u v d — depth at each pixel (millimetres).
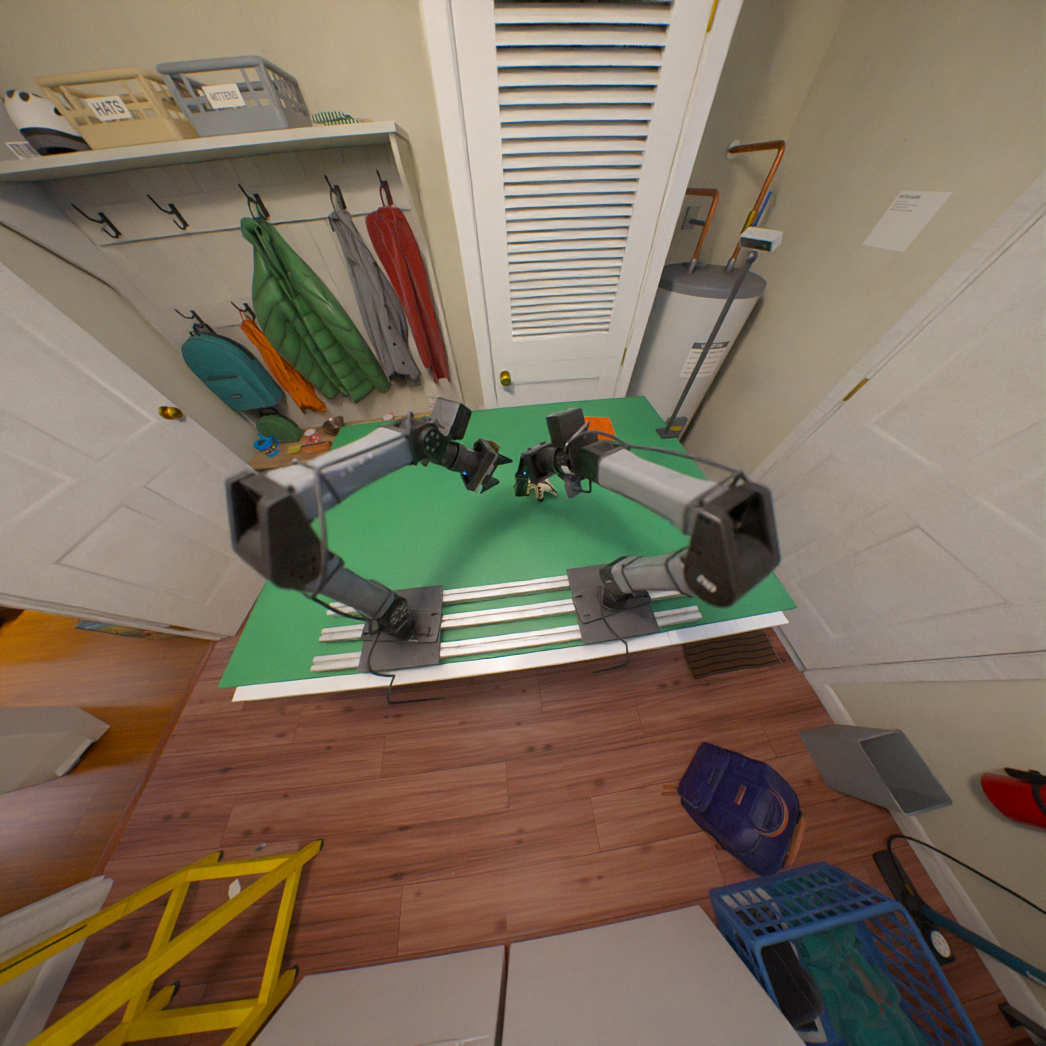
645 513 814
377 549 766
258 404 1461
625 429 1069
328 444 1631
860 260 858
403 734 1145
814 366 1049
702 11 513
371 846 936
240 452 1613
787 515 1250
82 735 1078
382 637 577
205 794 1024
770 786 751
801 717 1122
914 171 710
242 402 1429
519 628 625
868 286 850
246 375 1352
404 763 1083
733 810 769
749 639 1323
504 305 944
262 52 738
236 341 1349
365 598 421
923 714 835
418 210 1001
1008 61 546
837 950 727
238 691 556
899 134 723
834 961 708
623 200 750
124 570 996
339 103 832
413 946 797
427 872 896
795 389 1136
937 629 790
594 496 861
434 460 449
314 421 1806
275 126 720
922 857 848
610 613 594
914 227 728
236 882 881
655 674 1256
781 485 1259
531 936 805
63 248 904
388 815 987
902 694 885
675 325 1160
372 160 937
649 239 830
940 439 745
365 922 828
